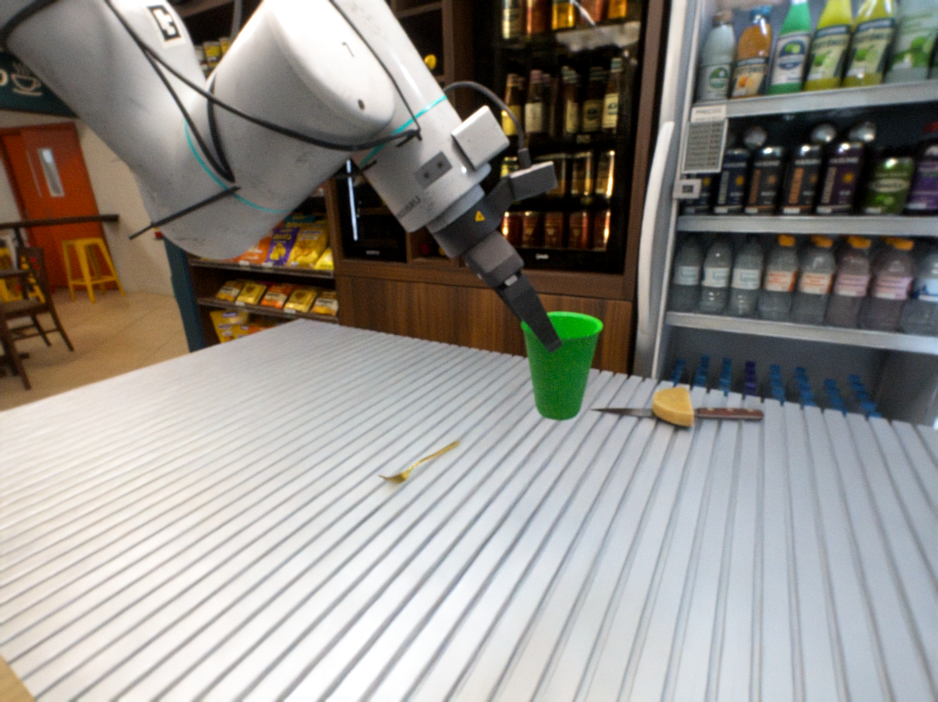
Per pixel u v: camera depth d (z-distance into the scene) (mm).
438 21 1419
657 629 503
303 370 1249
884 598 531
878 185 1017
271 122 302
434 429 928
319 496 750
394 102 342
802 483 732
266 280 2499
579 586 559
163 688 460
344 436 912
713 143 1034
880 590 541
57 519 704
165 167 346
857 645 479
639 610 526
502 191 440
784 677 451
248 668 476
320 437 924
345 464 820
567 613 525
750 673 457
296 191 356
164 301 5952
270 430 947
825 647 478
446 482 762
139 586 580
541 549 634
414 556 625
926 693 434
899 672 452
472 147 392
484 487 746
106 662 487
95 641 510
